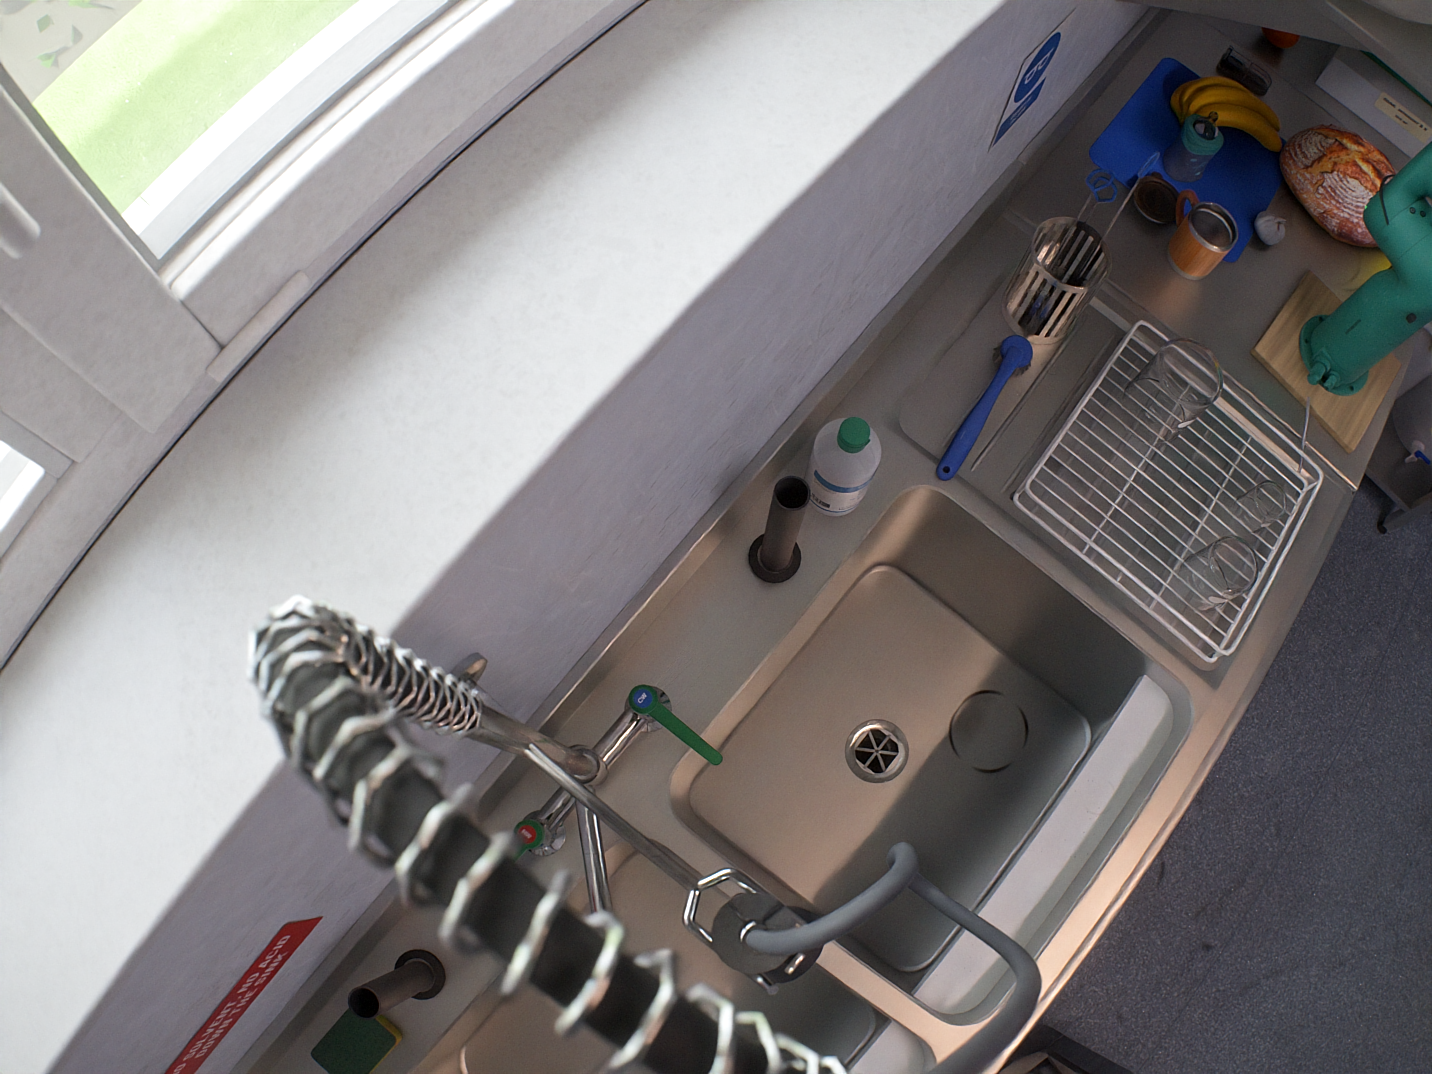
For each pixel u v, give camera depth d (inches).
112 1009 19.18
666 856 23.25
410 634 22.11
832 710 54.67
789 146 24.46
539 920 6.39
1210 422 47.57
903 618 56.22
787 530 38.00
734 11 25.88
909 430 46.88
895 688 55.09
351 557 21.14
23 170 12.42
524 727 23.21
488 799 39.06
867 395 47.06
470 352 22.59
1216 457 47.03
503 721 20.53
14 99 12.26
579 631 36.23
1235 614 44.72
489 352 22.60
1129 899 73.83
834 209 27.79
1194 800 76.21
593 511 28.02
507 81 22.54
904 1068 40.10
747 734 54.19
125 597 20.69
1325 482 46.60
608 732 40.27
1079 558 45.32
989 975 41.39
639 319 22.91
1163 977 71.85
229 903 22.35
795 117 24.75
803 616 44.70
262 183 18.96
